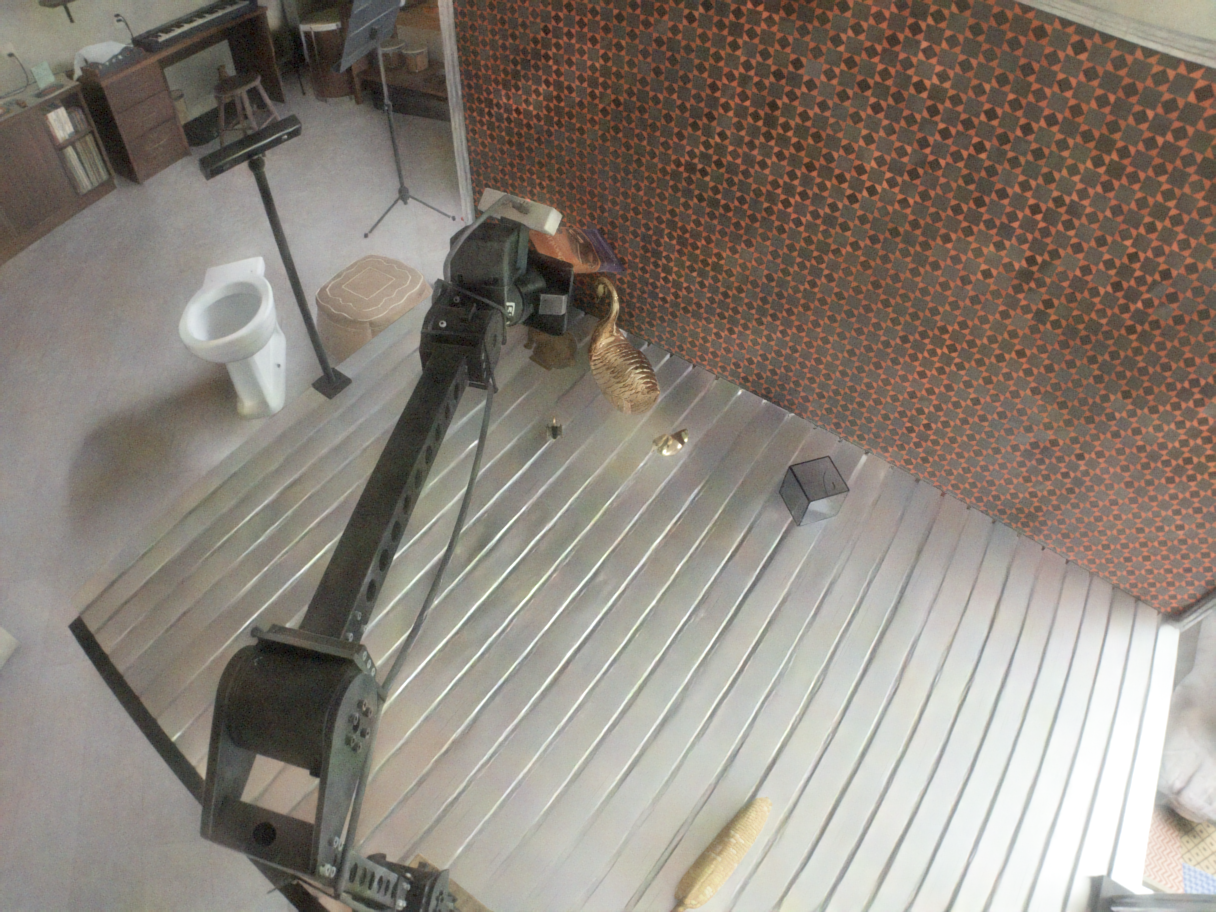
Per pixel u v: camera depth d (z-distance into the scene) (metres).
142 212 3.406
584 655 0.991
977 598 1.043
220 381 2.534
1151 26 0.551
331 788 0.361
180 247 3.150
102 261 3.108
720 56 0.918
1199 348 0.728
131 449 2.306
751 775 0.875
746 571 1.083
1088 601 1.029
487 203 0.726
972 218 0.847
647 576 1.077
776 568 1.086
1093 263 0.769
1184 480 0.845
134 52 3.209
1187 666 1.403
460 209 3.297
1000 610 1.027
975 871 0.765
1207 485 0.822
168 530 1.107
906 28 0.736
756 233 1.089
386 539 0.488
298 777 0.854
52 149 3.104
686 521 1.143
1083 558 1.060
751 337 1.242
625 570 1.083
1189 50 0.543
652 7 0.923
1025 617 1.020
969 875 0.762
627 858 0.804
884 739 0.901
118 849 1.426
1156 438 0.843
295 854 0.346
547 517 1.145
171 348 2.661
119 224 3.339
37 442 2.317
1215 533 0.853
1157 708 0.892
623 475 1.203
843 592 1.057
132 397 2.477
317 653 0.419
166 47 3.343
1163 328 0.749
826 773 0.873
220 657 0.962
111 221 3.367
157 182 3.628
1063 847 0.772
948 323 0.973
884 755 0.885
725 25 0.880
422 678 0.961
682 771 0.880
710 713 0.946
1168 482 0.867
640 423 1.281
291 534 1.111
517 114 1.222
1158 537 0.930
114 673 0.929
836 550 1.107
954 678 0.956
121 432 2.359
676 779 0.873
